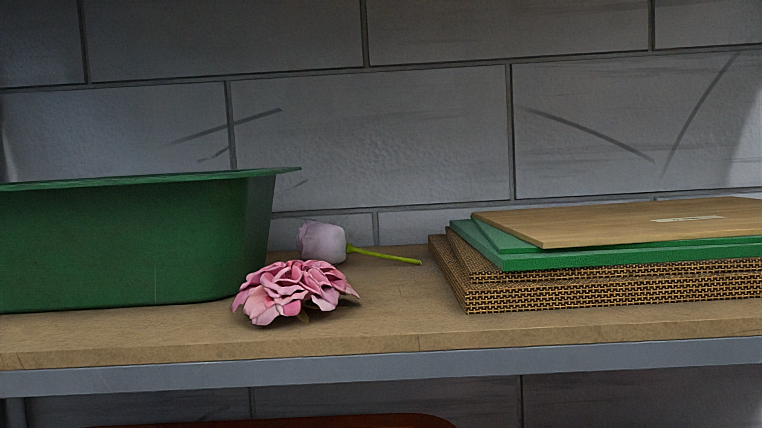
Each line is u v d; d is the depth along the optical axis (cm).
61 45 88.8
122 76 89.0
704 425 92.3
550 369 44.7
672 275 49.7
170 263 56.5
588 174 89.0
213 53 88.4
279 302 47.8
